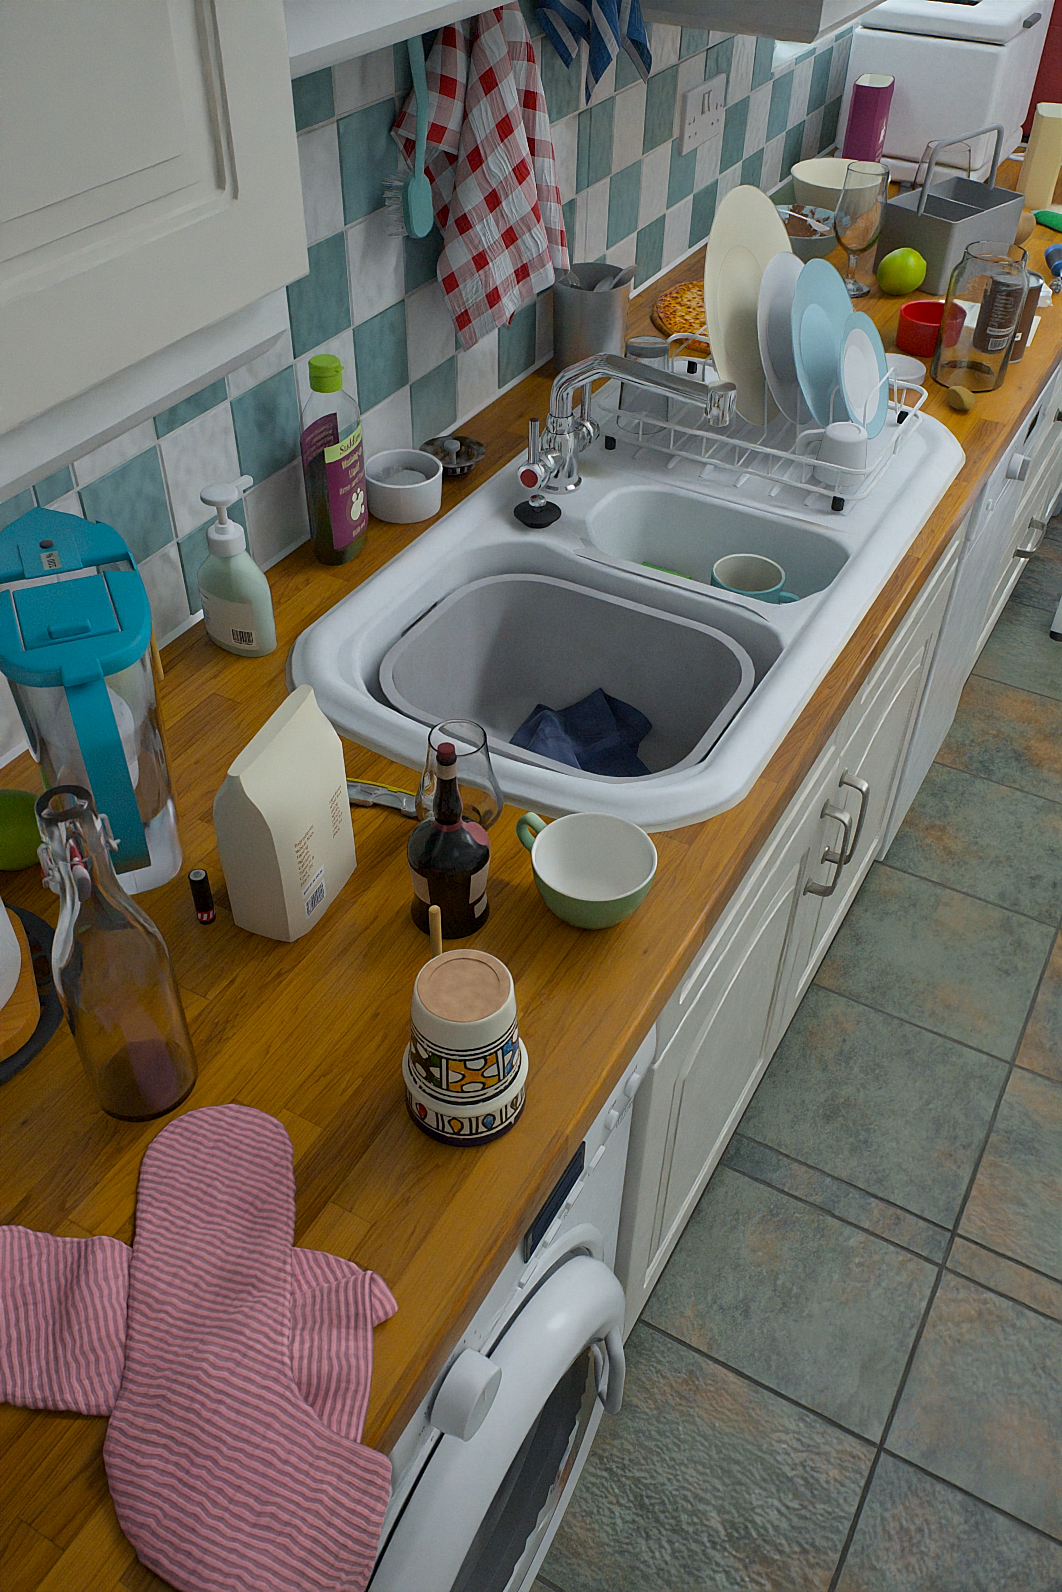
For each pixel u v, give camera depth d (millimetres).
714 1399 1639
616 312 1704
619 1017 945
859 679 1289
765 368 1503
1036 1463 1587
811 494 1510
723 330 1513
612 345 1735
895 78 2294
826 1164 1894
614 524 1536
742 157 2190
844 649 1295
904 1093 1989
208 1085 895
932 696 2041
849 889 2009
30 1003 902
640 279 1993
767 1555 1506
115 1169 845
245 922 992
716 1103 1531
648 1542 1515
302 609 1333
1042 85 2530
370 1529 687
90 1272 774
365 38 815
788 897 1487
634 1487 1559
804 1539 1519
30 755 1154
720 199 2167
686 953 1007
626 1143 1199
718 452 1590
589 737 1433
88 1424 725
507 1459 953
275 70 717
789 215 2121
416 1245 809
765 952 1474
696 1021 1246
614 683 1443
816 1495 1556
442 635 1381
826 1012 2104
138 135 649
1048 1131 1942
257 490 1337
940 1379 1662
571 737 1432
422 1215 824
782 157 2363
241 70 695
